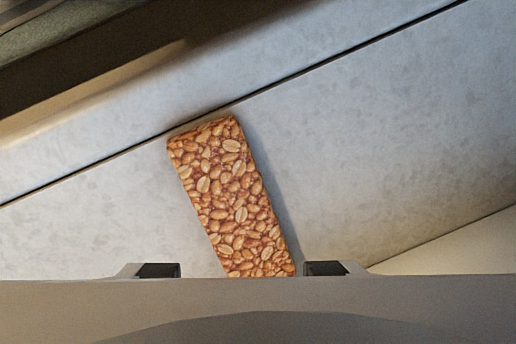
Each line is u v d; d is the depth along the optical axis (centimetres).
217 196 26.8
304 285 7.4
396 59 26.6
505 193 32.3
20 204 26.4
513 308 6.4
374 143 28.8
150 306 6.4
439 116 28.8
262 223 28.2
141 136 26.0
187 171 25.8
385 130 28.5
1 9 41.2
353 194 30.2
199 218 27.3
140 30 74.5
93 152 25.9
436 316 6.1
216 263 30.6
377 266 32.5
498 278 7.8
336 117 27.6
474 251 30.4
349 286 7.3
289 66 25.7
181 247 29.6
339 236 31.4
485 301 6.7
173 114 25.7
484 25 26.7
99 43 81.8
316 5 24.7
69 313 6.1
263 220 28.1
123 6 43.2
